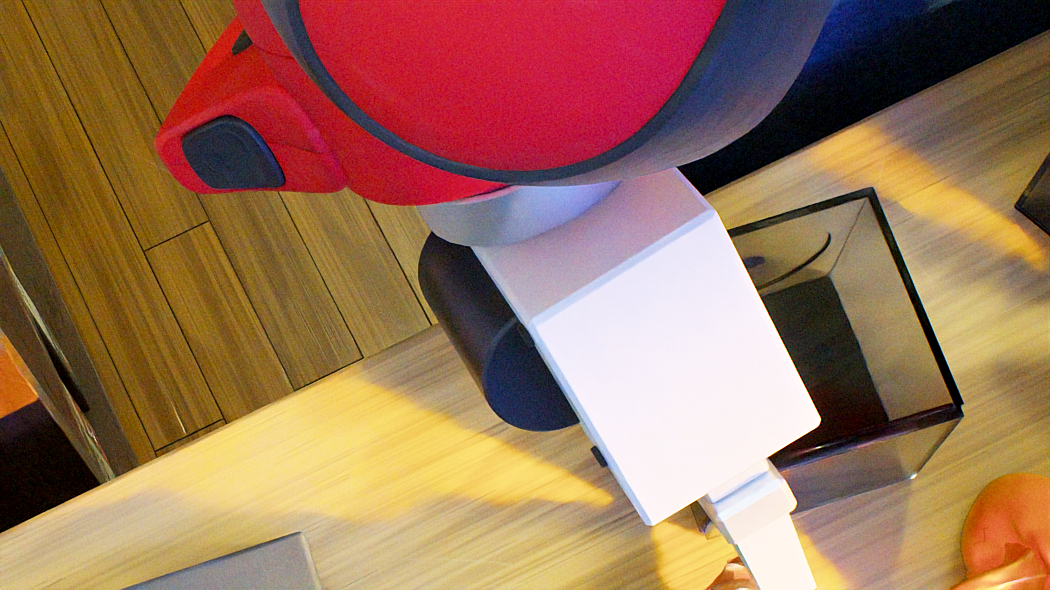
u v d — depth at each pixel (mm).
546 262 467
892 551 674
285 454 705
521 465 695
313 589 666
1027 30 825
